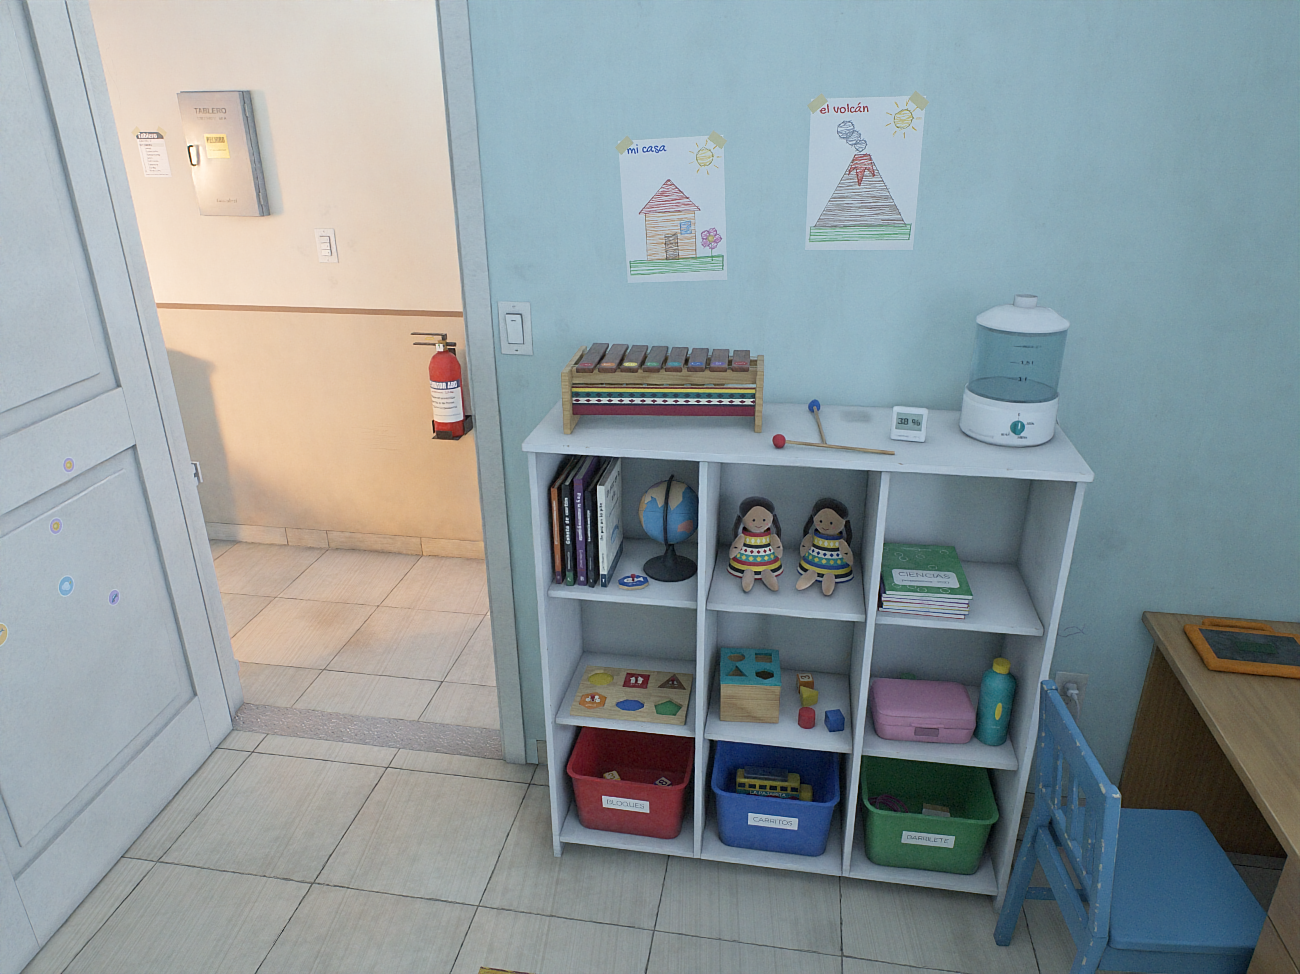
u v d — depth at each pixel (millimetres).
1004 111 1669
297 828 2253
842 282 1837
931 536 1995
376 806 2321
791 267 1842
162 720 2307
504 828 2247
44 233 1857
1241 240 1685
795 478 1996
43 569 1894
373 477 3508
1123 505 1917
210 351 3414
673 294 1905
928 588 1788
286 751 2521
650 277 1898
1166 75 1604
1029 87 1647
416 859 2157
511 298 1968
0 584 1788
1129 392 1825
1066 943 1927
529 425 2079
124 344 2094
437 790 2373
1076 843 1615
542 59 1769
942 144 1708
